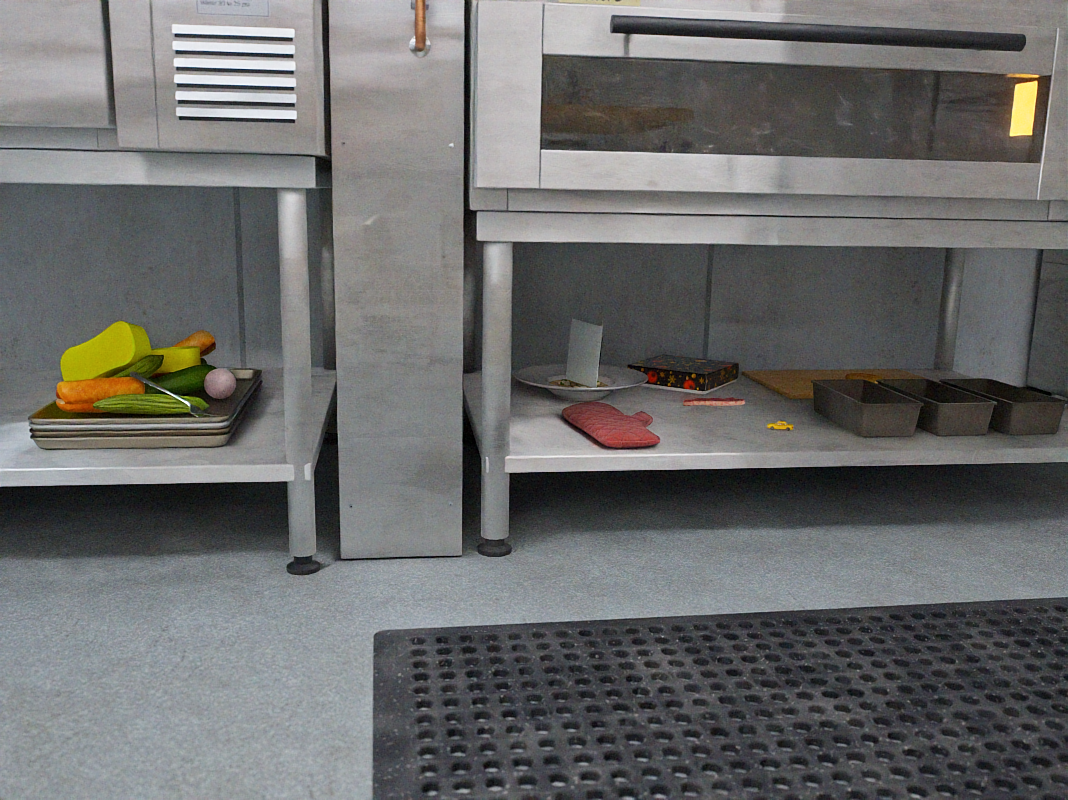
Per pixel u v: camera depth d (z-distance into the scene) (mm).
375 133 1563
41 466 1566
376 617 1487
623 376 2281
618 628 1441
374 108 1555
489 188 1586
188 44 1361
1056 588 1648
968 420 1920
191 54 1365
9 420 1862
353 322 1622
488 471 1717
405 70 1549
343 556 1705
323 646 1390
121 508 1961
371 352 1636
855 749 1135
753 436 1895
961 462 1836
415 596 1567
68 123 1364
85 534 1812
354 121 1555
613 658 1347
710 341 2682
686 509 2025
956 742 1154
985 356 2800
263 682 1286
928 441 1883
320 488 2117
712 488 2173
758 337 2697
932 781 1076
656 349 2666
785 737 1157
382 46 1537
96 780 1066
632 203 1621
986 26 1592
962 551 1814
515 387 2320
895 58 1584
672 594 1595
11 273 2407
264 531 1847
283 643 1397
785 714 1229
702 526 1924
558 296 2600
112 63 1392
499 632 1420
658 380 2334
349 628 1448
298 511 1625
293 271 1542
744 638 1416
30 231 2393
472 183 1581
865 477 2281
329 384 2261
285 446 1716
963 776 1086
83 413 1777
